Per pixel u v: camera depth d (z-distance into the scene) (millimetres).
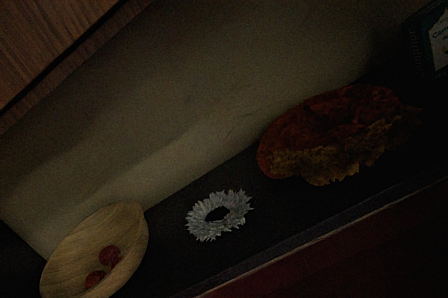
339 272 801
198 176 697
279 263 827
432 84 458
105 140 653
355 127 422
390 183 388
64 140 654
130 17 290
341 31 545
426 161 379
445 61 443
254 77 586
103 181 704
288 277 854
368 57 567
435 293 647
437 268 675
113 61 573
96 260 703
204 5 526
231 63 574
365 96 449
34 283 733
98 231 726
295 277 854
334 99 491
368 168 425
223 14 533
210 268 478
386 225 760
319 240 788
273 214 475
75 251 723
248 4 525
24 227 774
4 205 740
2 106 315
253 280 861
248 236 475
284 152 478
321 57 567
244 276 855
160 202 722
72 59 309
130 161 678
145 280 556
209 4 525
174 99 608
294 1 523
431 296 647
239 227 501
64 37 282
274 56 567
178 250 557
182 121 631
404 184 381
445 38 429
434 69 448
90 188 714
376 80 544
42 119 630
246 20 537
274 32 547
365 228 765
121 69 580
